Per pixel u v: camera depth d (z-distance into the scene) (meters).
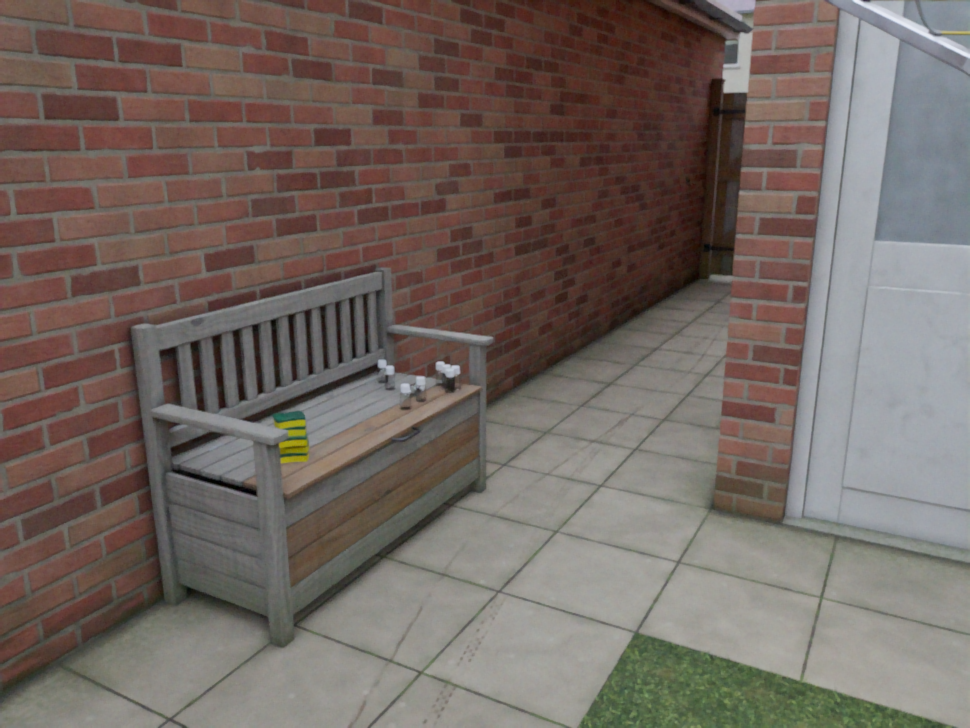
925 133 2.929
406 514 2.732
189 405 2.401
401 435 2.641
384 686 2.072
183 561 2.388
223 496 2.224
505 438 3.781
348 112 2.946
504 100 3.988
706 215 7.833
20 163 1.908
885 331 2.682
